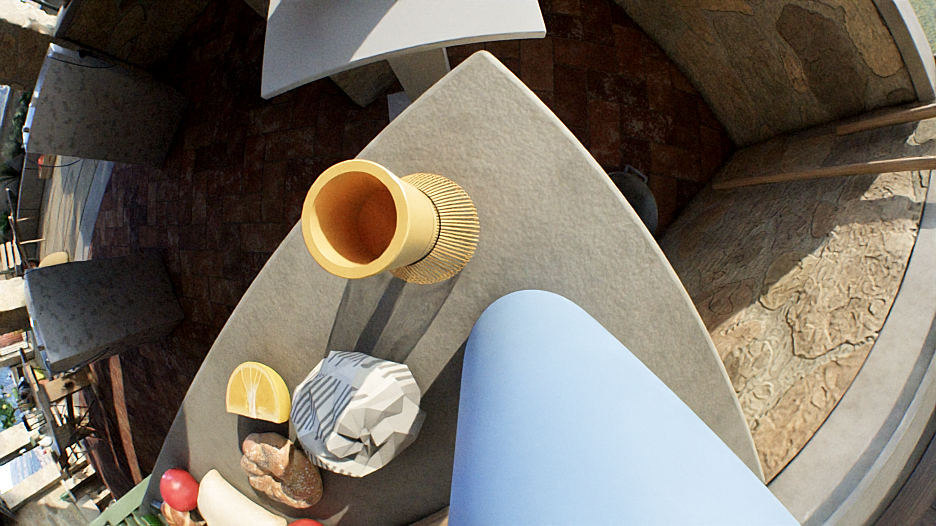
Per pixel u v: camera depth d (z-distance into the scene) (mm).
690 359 172
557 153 161
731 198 735
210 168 1091
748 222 593
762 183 576
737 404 176
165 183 1120
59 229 1295
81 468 1981
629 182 820
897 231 157
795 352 279
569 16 911
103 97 558
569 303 125
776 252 442
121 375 1399
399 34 244
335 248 77
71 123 461
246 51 997
